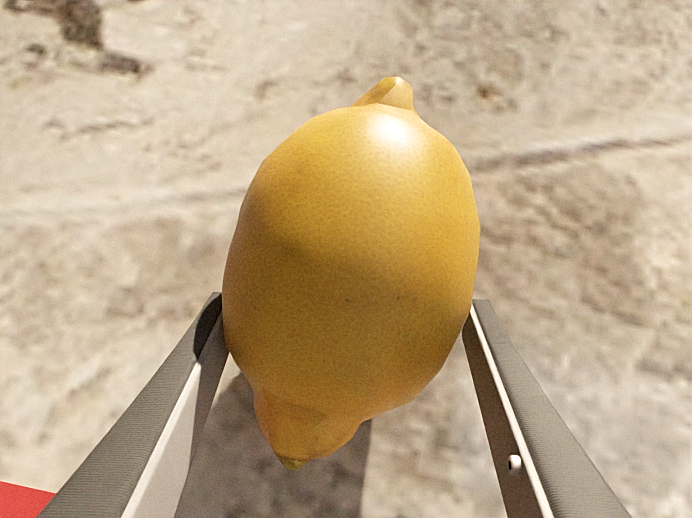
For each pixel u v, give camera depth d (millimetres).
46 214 134
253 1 154
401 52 150
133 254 131
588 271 132
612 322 128
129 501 65
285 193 88
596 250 133
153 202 135
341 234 83
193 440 87
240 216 98
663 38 152
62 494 65
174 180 137
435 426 120
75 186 136
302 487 116
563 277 131
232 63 148
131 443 73
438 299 87
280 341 85
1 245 131
